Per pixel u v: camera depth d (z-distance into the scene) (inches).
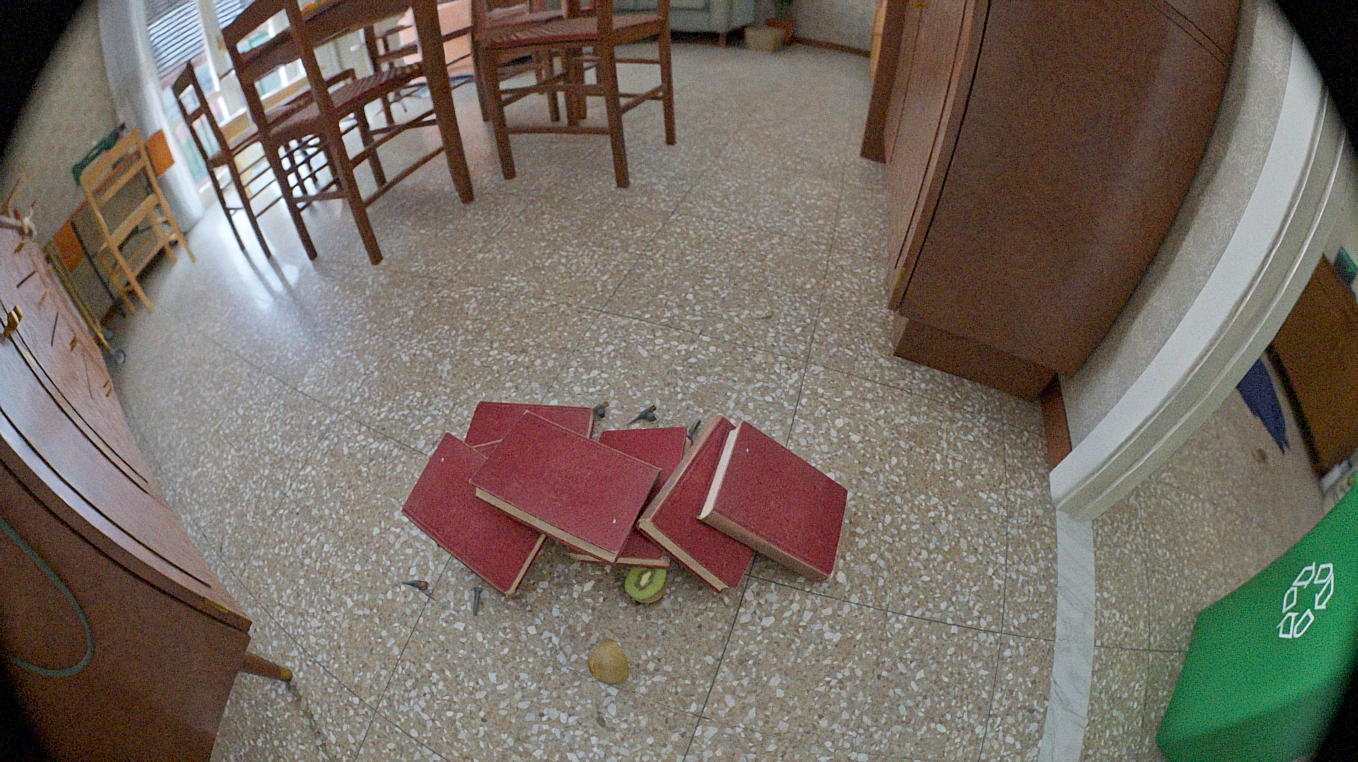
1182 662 15.90
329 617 21.01
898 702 19.14
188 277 48.29
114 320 46.07
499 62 85.14
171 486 24.93
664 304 36.06
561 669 20.70
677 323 34.78
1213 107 7.45
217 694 10.93
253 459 27.27
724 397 30.70
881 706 19.13
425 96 89.54
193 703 9.27
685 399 30.61
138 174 41.64
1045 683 18.27
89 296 37.89
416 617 21.74
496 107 42.67
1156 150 12.06
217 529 23.30
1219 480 24.48
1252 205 6.92
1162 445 16.46
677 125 60.55
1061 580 21.98
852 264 39.73
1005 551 23.64
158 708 7.04
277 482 26.22
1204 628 15.59
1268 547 18.24
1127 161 13.75
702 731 18.94
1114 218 16.54
